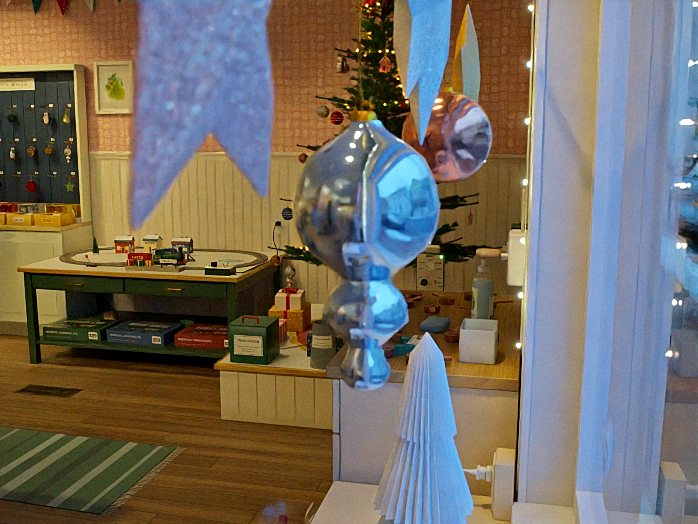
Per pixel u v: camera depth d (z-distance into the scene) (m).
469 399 1.818
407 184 0.440
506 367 1.865
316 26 4.958
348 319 0.464
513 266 1.733
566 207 1.560
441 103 0.890
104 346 4.658
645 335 1.566
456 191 4.930
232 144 0.253
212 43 0.211
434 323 2.185
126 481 3.186
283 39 5.021
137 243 5.504
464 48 1.107
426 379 1.093
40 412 3.967
